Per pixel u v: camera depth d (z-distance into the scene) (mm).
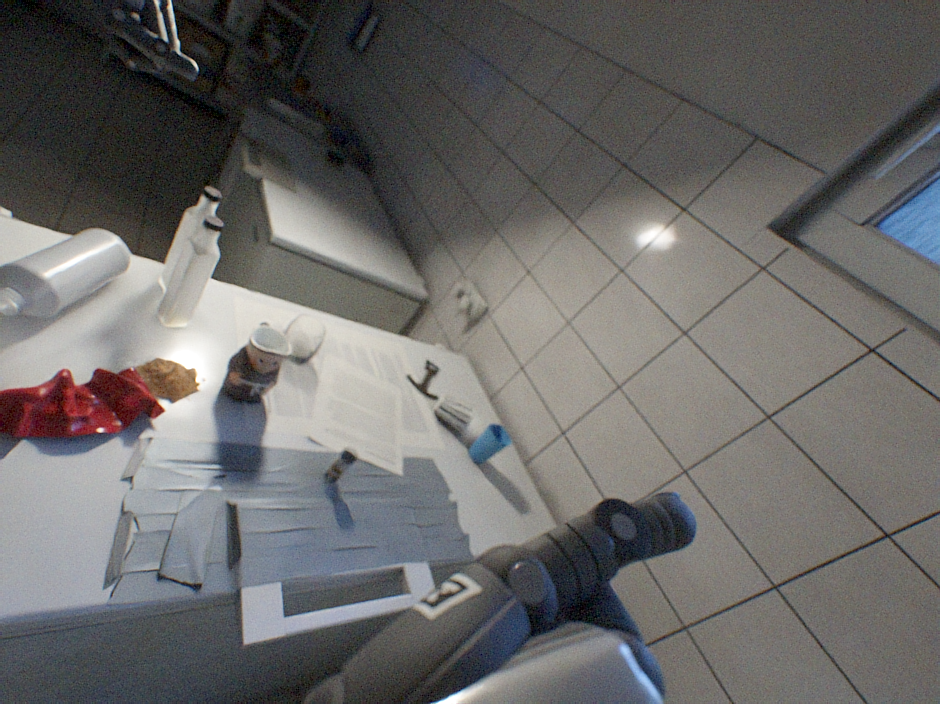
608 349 1166
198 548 584
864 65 885
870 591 732
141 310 800
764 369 902
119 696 746
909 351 754
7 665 513
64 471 553
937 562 686
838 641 747
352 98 2817
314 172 1882
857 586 744
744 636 840
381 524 785
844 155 880
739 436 912
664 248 1108
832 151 896
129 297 804
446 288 1721
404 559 764
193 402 734
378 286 1604
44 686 599
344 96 2925
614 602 159
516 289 1449
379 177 2326
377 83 2580
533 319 1372
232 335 897
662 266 1103
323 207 1677
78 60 3057
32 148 2178
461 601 134
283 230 1358
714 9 1143
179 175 2832
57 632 496
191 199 2726
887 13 875
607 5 1413
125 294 803
